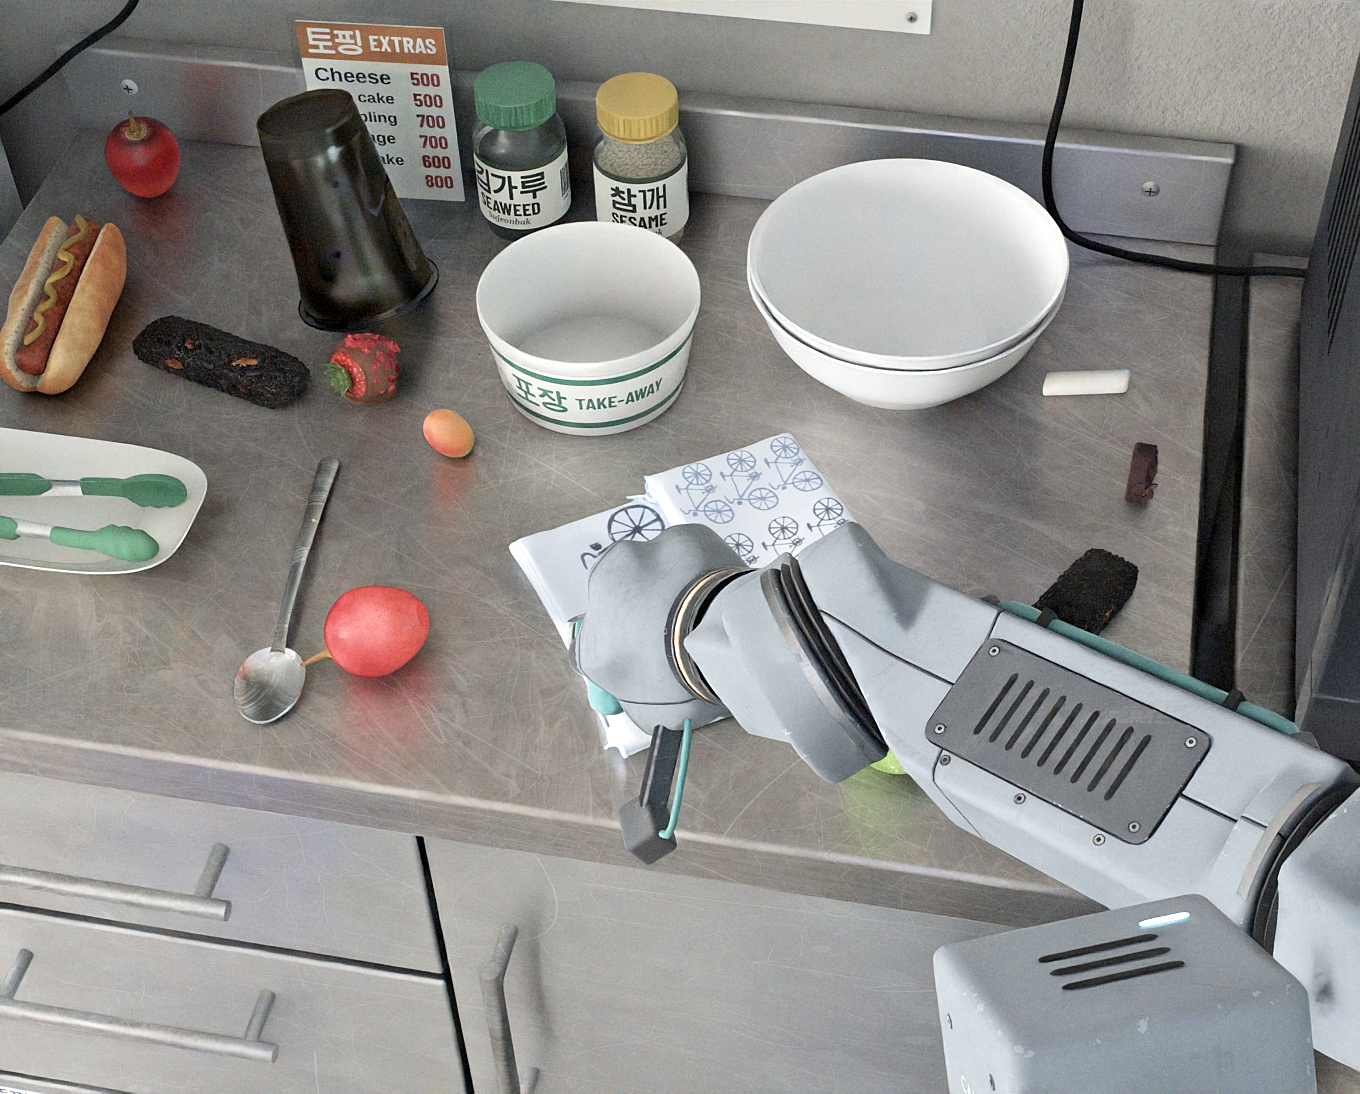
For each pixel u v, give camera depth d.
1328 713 1.129
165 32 1.554
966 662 0.744
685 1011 1.304
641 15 1.462
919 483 1.328
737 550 1.273
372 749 1.195
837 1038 1.292
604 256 1.414
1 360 1.370
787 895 1.190
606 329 1.433
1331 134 1.422
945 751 0.729
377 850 1.241
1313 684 1.119
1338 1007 0.641
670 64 1.487
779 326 1.314
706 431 1.365
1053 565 1.278
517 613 1.262
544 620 1.258
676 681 0.896
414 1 1.491
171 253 1.503
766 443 1.329
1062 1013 0.466
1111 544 1.289
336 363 1.374
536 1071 1.392
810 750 0.778
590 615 0.918
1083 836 0.686
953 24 1.419
